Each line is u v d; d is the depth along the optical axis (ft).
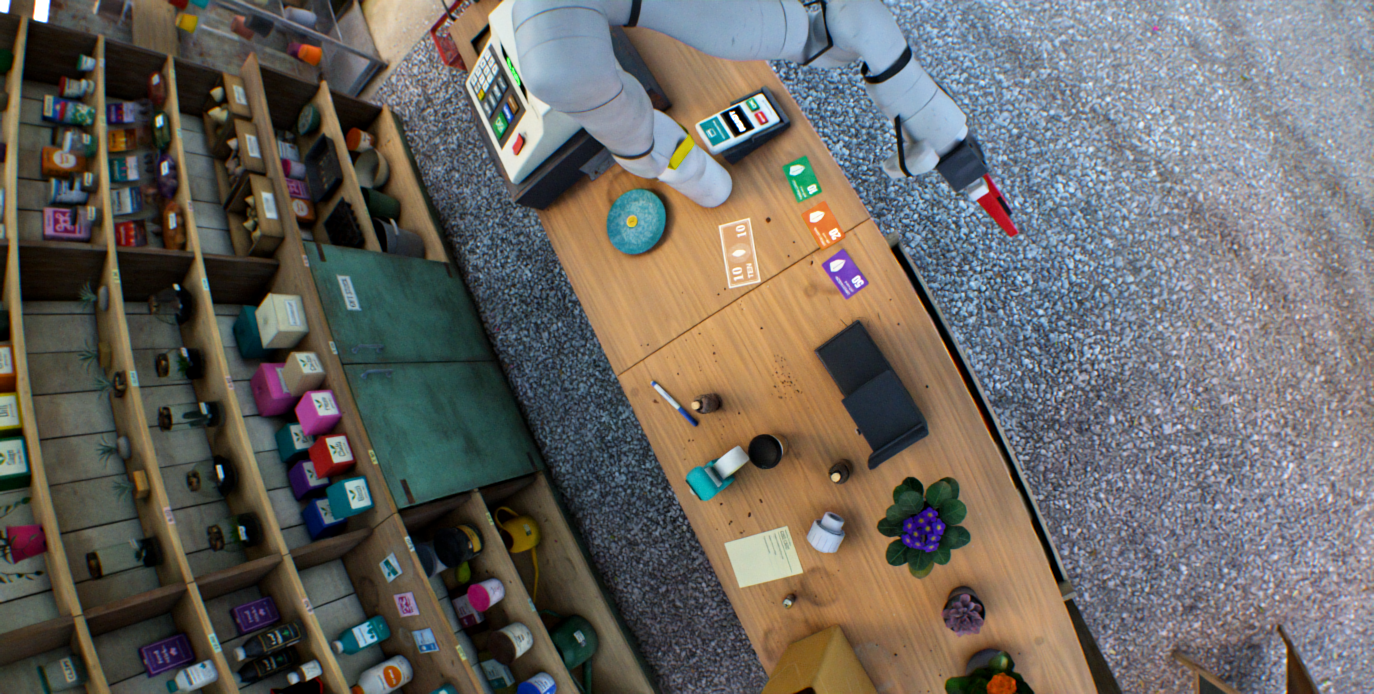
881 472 3.529
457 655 5.499
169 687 3.544
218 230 6.342
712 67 3.603
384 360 6.385
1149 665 5.323
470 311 8.180
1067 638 3.139
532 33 1.449
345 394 5.734
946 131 1.874
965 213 5.662
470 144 8.292
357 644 5.524
